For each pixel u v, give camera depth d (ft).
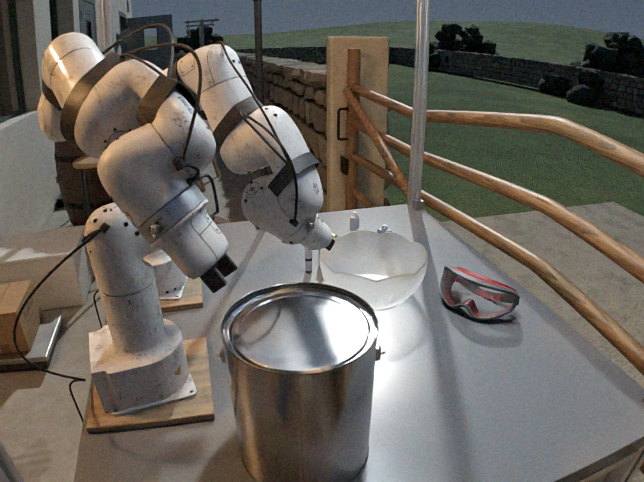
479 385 2.165
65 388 5.615
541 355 2.347
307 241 2.395
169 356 1.976
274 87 12.758
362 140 7.607
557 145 20.140
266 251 3.590
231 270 1.638
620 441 1.722
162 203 1.396
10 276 6.945
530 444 1.787
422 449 1.817
